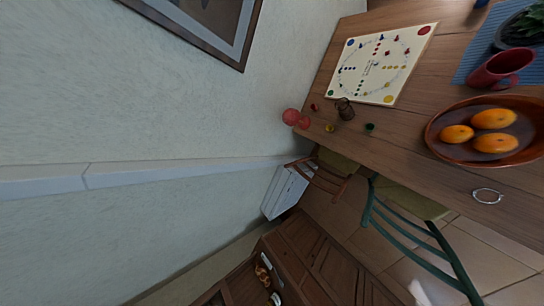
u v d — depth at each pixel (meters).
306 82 0.798
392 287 1.020
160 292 0.815
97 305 0.542
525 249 0.604
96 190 0.351
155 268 0.696
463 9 0.383
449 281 0.348
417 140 0.481
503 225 0.340
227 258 1.175
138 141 0.368
